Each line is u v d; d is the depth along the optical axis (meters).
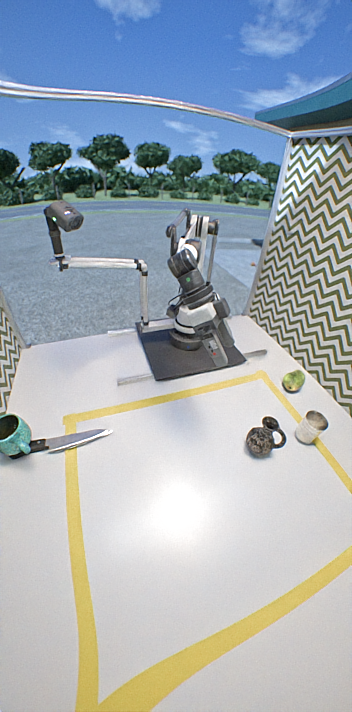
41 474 0.528
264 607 0.342
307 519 0.476
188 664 0.279
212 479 0.554
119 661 0.277
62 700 0.252
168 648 0.293
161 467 0.572
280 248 0.904
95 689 0.258
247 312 1.215
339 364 0.744
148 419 0.684
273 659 0.284
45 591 0.341
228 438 0.648
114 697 0.254
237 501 0.513
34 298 2.817
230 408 0.734
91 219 8.148
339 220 0.625
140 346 0.958
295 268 0.853
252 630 0.313
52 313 2.537
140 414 0.696
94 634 0.300
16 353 0.830
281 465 0.587
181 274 0.427
